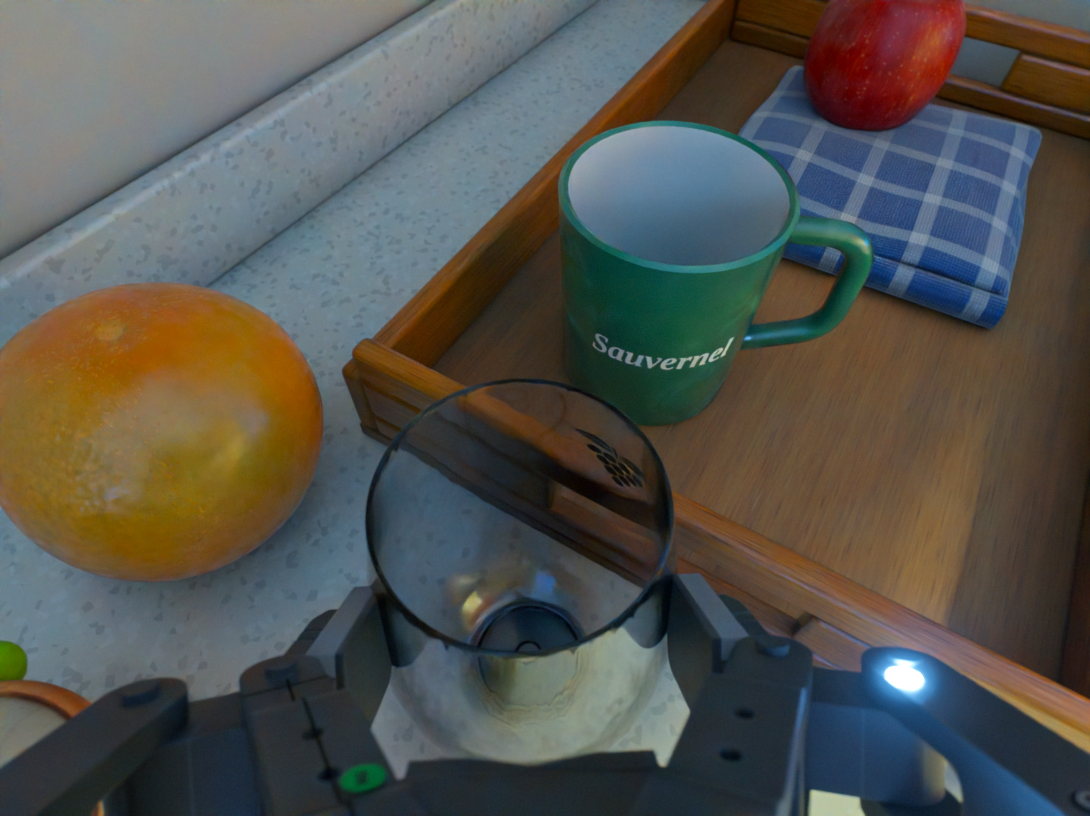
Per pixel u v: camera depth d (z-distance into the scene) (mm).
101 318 197
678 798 62
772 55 467
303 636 130
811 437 284
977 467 276
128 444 185
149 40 279
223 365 201
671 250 295
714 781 68
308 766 72
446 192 389
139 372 189
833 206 343
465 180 395
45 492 185
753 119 389
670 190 273
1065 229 364
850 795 101
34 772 81
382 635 143
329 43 354
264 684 101
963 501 267
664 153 260
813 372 304
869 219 339
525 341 313
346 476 280
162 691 100
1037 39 389
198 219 318
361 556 260
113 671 234
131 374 188
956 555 254
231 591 251
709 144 253
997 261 323
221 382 199
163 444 188
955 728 85
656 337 234
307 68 350
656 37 496
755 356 309
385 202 383
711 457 278
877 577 249
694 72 445
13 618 244
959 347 314
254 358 210
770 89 442
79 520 187
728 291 217
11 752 150
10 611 246
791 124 379
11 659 180
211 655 238
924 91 352
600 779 78
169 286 218
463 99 445
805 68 378
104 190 292
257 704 95
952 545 256
